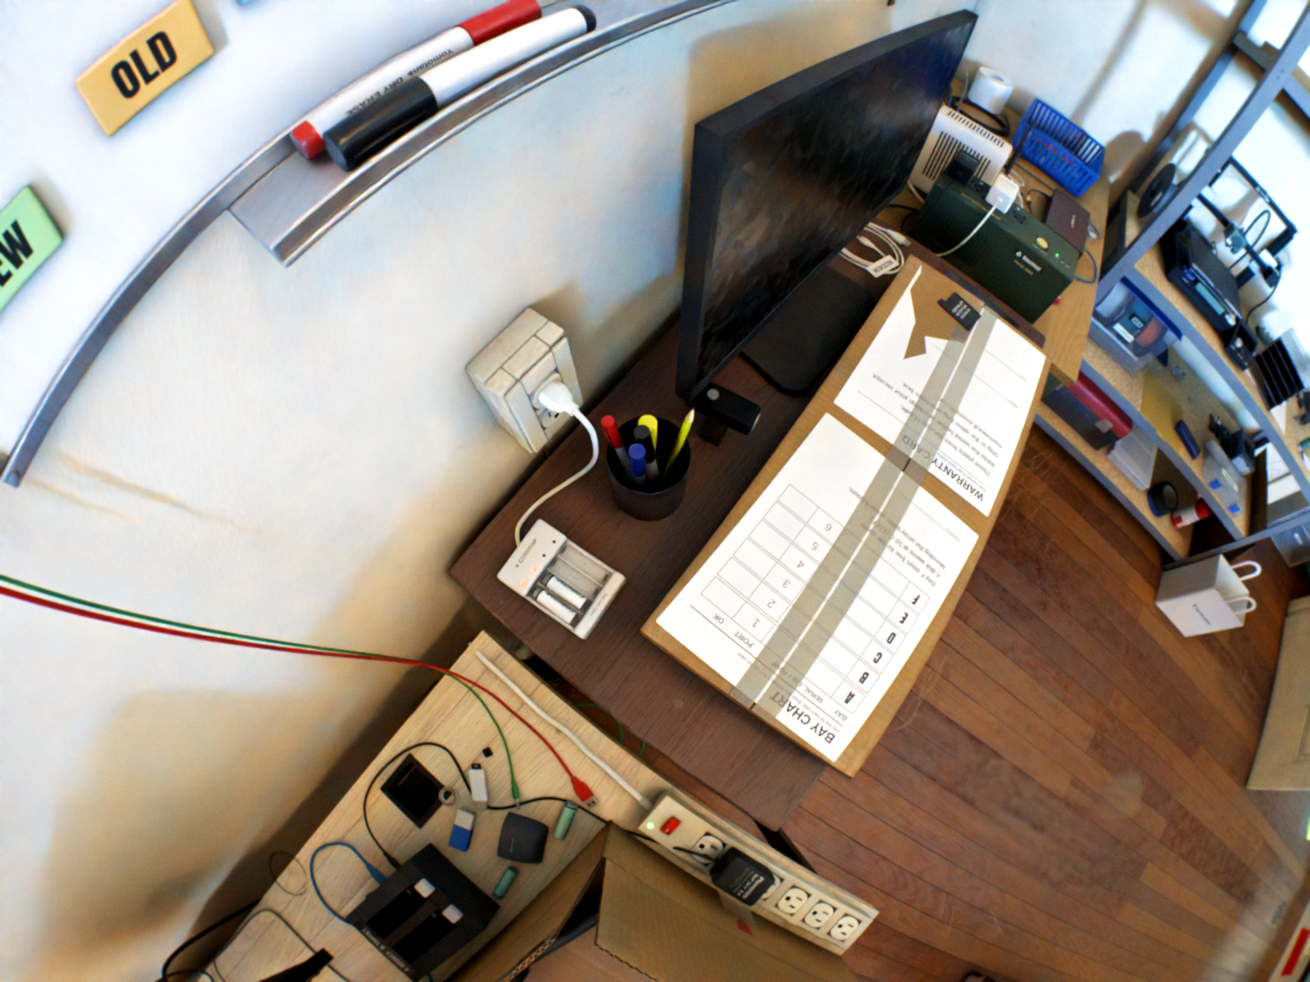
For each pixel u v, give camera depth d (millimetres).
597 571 534
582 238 411
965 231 710
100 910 193
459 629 752
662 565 551
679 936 307
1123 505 1409
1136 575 1319
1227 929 657
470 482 518
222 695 325
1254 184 523
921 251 719
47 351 103
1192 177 547
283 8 108
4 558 110
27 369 96
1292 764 742
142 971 272
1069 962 833
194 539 239
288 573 341
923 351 563
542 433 476
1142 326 968
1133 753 1102
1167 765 1065
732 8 324
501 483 581
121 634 203
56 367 110
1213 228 793
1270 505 1355
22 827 110
